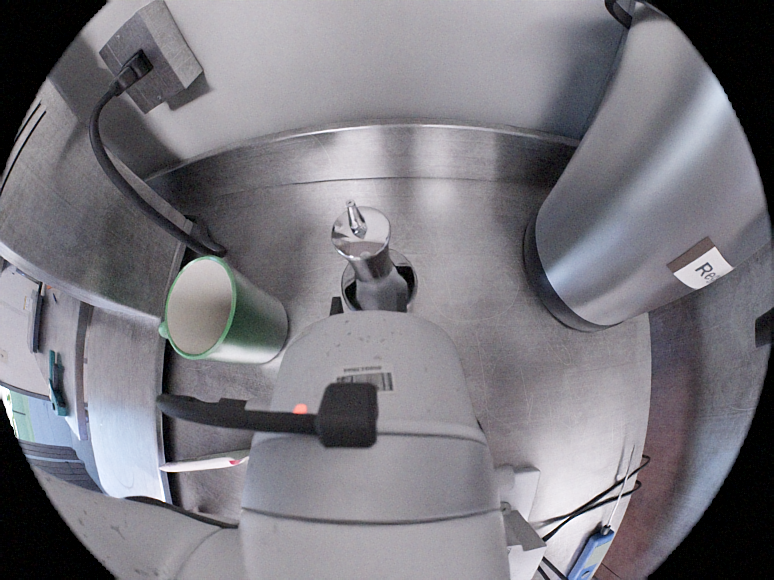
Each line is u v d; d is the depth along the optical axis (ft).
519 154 0.765
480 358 0.749
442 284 0.831
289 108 0.733
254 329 0.632
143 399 0.716
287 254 0.925
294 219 0.968
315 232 0.939
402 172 0.941
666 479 0.396
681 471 0.317
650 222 0.279
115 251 0.573
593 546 0.368
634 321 0.696
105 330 0.845
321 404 0.171
